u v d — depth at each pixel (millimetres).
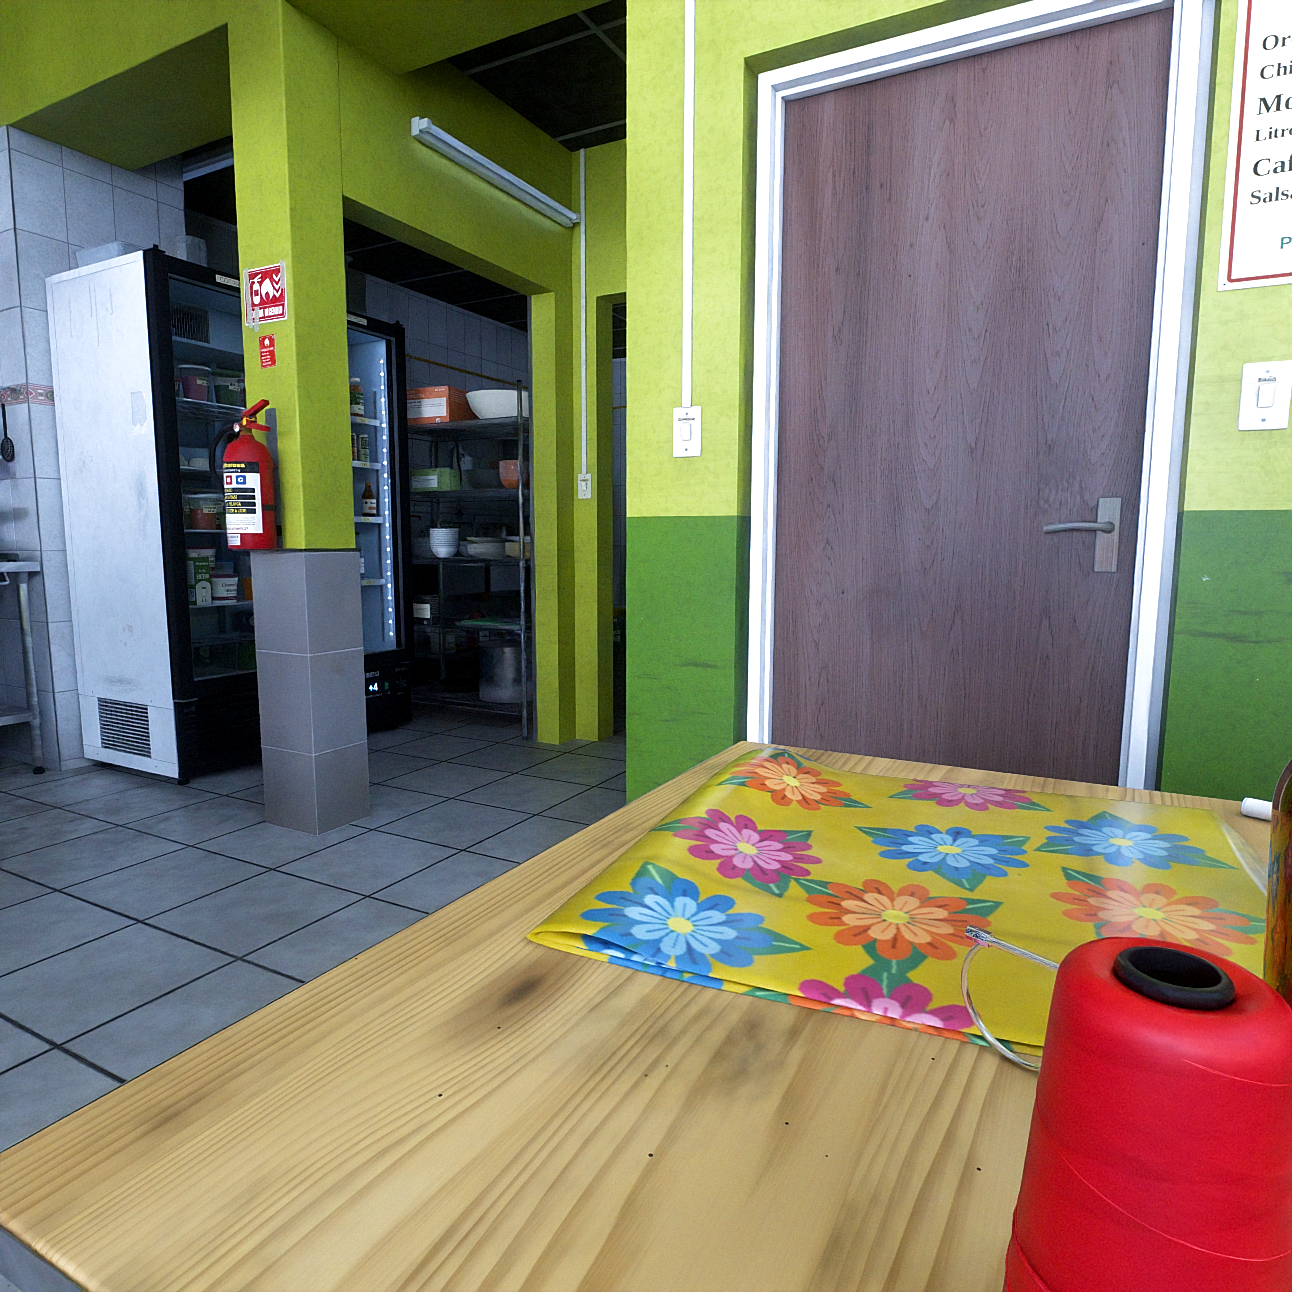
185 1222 290
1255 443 1484
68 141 3366
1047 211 1669
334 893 2339
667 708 2111
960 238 1750
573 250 3892
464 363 6505
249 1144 329
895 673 1915
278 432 2675
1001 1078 371
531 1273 271
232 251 4730
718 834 637
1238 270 1465
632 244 2016
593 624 4067
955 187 1744
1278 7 1398
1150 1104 187
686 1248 281
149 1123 340
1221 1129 182
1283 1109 184
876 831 680
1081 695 1738
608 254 3809
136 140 3362
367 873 2481
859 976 453
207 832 2820
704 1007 428
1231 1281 183
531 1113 348
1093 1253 196
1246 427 1482
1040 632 1762
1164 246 1559
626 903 520
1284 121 1411
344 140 2714
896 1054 389
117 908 2233
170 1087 363
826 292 1894
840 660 1973
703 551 2016
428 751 3921
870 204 1828
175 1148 326
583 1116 346
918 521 1854
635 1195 304
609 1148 328
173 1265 273
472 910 540
